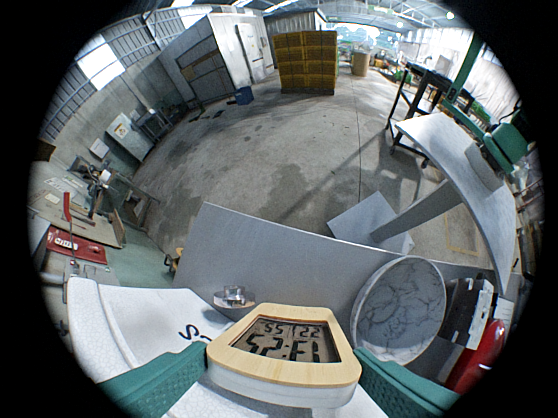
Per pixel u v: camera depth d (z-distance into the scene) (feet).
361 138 4.682
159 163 6.952
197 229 0.733
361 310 0.407
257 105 7.278
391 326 0.338
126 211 4.730
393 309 0.393
